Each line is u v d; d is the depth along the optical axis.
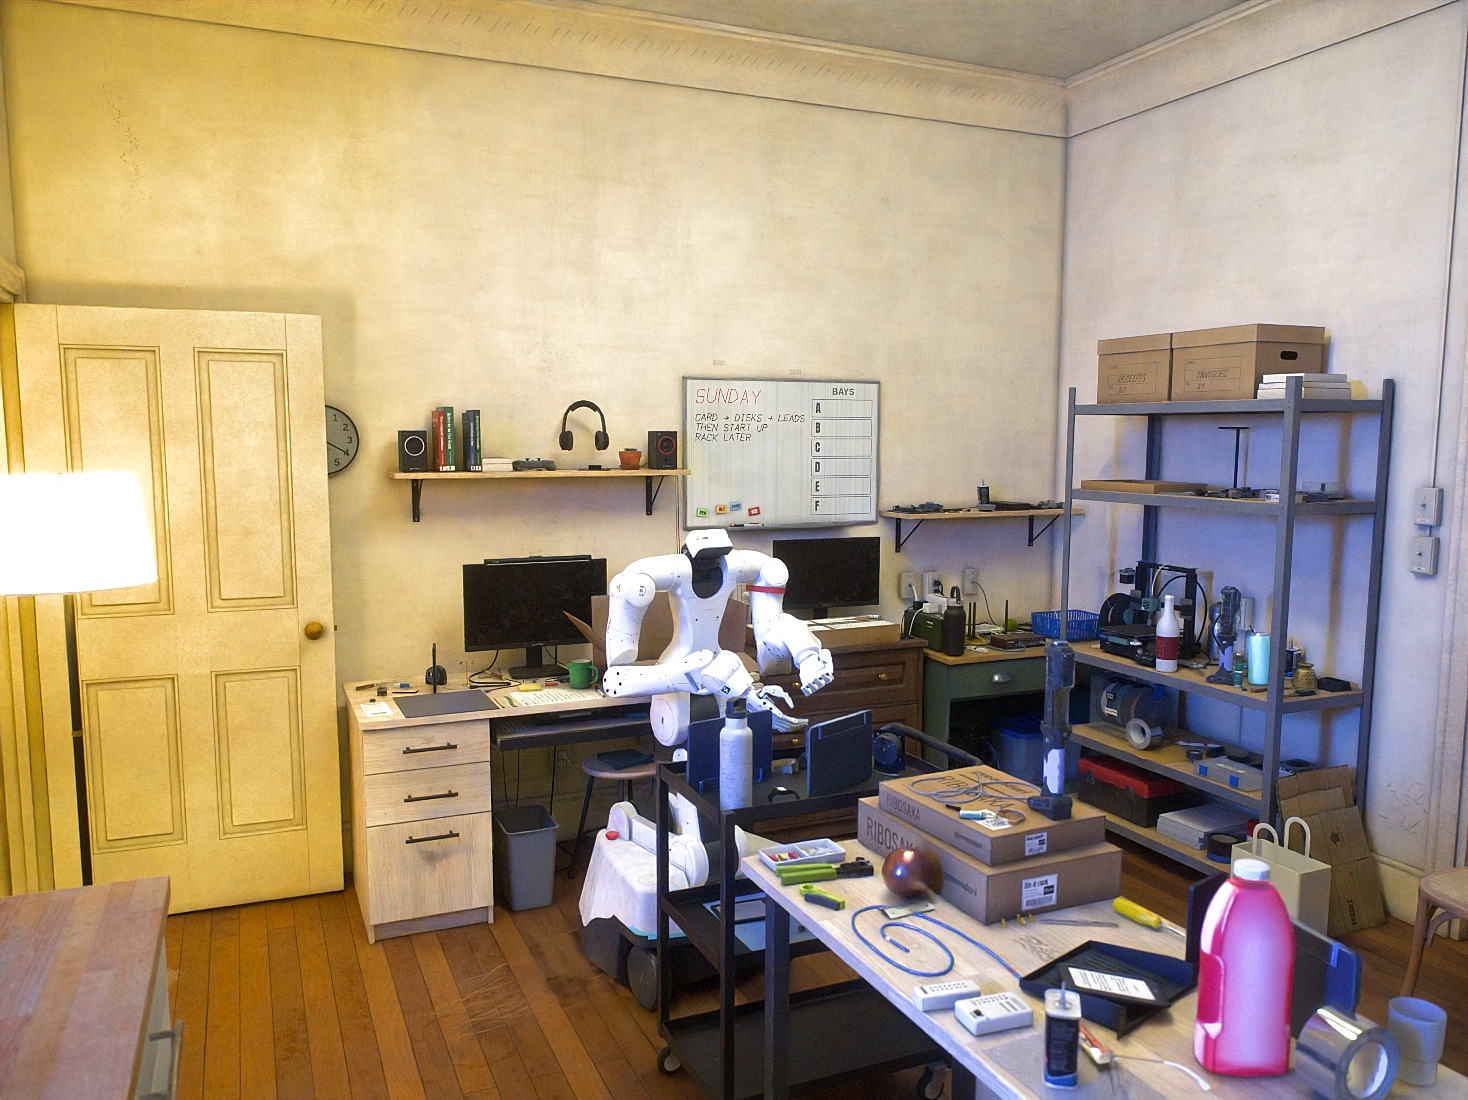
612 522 4.494
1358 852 3.811
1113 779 4.490
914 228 4.906
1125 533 4.953
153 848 3.772
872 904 2.164
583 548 4.457
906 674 4.587
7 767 3.623
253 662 3.825
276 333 3.739
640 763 4.053
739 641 4.056
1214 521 4.497
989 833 2.116
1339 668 4.011
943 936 2.027
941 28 4.331
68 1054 1.295
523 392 4.294
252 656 3.822
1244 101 4.275
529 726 3.886
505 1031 3.093
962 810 2.244
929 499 5.089
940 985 1.793
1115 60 4.666
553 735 3.764
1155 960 1.880
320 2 3.828
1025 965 1.918
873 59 4.589
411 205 4.058
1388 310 3.780
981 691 4.607
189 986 3.339
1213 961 1.578
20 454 3.544
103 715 3.677
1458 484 3.568
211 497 3.732
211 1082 2.848
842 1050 2.805
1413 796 3.776
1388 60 3.741
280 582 3.834
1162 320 4.701
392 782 3.572
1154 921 2.049
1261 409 3.699
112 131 3.661
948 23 4.278
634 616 3.118
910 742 4.631
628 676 3.074
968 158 4.978
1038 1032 1.704
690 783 2.640
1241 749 4.374
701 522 4.638
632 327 4.440
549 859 3.878
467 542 4.270
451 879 3.683
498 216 4.185
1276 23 4.065
